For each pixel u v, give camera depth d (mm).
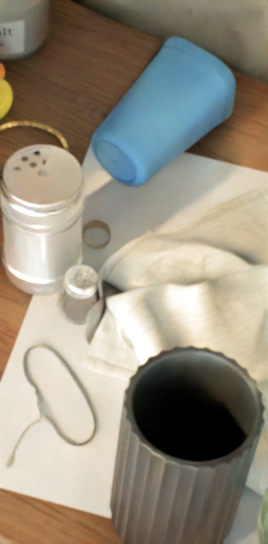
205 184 964
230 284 883
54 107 999
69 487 819
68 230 850
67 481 821
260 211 950
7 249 878
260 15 1003
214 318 861
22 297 898
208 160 977
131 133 921
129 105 934
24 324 885
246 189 963
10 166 837
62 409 850
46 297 899
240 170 973
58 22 1050
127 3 1063
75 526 804
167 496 715
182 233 933
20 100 1001
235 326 869
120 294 866
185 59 950
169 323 865
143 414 762
